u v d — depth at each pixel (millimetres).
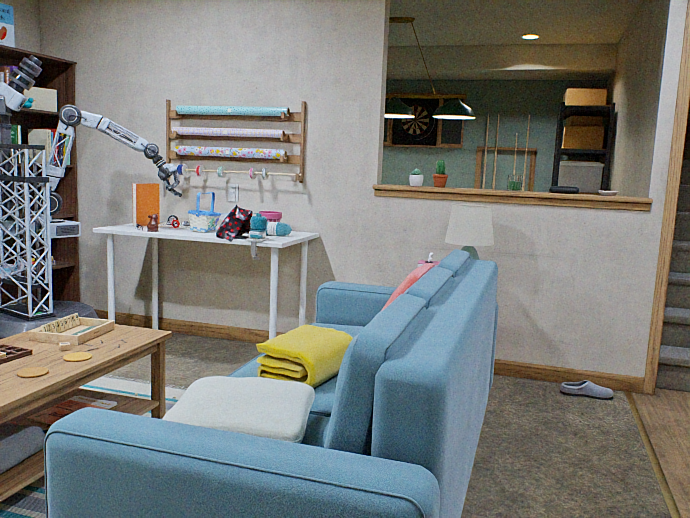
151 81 4165
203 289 4254
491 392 3435
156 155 3639
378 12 3675
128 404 2720
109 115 4292
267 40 3894
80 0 4241
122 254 4407
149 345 2621
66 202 4444
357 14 3712
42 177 3328
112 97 4267
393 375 1301
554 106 7011
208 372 3570
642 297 3459
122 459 1343
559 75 6656
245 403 1715
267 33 3889
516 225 3604
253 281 4137
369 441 1386
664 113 3311
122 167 4315
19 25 4194
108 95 4274
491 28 5660
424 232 3764
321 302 3139
